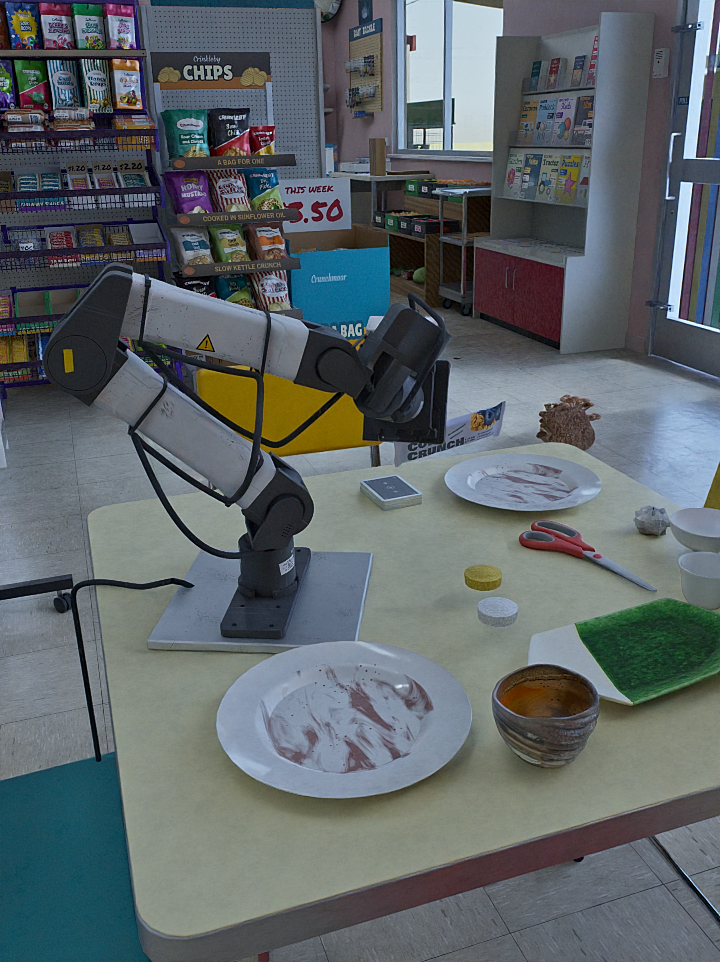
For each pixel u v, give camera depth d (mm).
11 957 892
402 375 933
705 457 3532
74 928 923
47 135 3901
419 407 1022
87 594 2591
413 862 652
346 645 899
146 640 950
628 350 5249
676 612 950
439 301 6680
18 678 2194
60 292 4416
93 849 1026
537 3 5729
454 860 654
